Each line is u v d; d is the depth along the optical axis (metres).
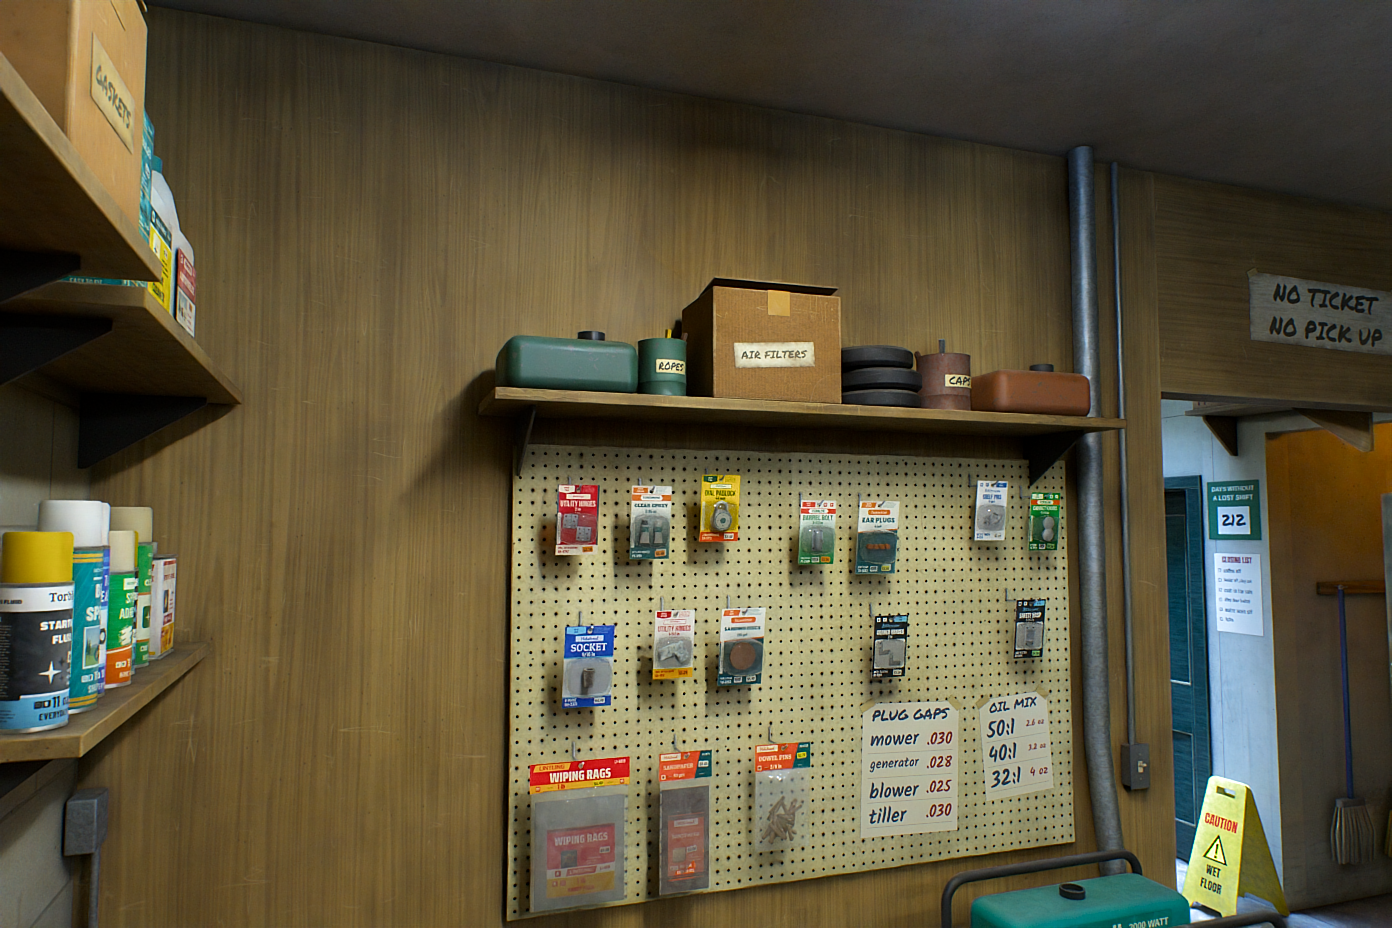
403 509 1.831
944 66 1.964
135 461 1.681
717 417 1.924
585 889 1.798
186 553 1.699
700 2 1.726
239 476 1.736
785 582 2.072
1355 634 4.665
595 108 2.018
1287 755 4.459
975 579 2.241
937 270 2.290
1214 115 2.196
